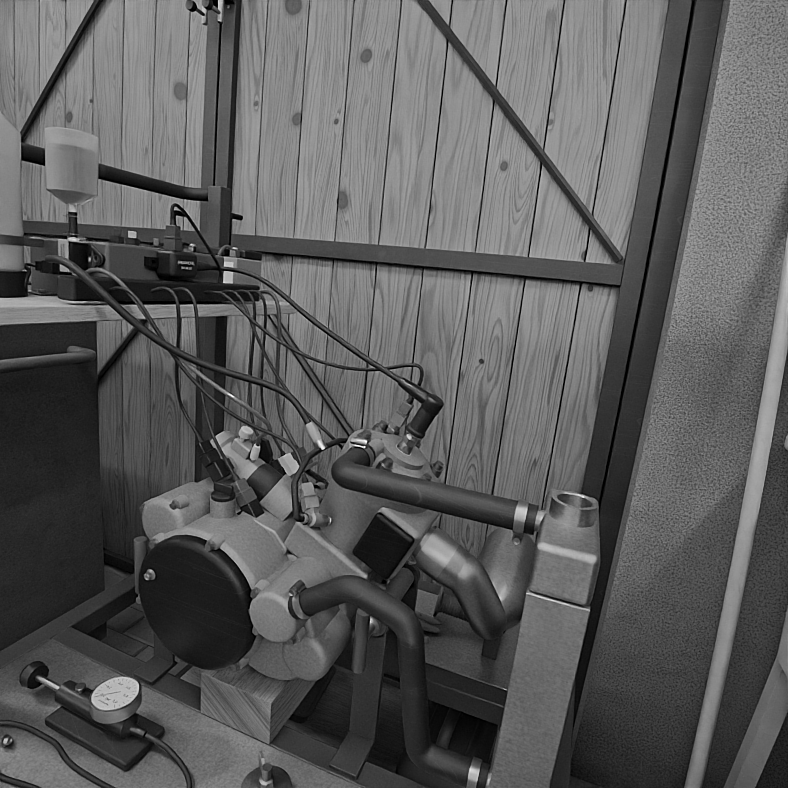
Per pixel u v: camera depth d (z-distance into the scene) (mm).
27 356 923
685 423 919
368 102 1147
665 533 962
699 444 916
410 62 1100
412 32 1087
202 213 1327
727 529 922
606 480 1067
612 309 1042
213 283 724
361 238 1207
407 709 491
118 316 585
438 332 1180
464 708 731
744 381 874
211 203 938
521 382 1132
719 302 868
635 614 1007
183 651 597
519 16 1009
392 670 735
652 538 972
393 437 622
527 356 1118
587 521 413
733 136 820
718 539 930
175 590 583
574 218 1038
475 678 757
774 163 807
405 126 1127
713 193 844
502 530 812
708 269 866
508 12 1015
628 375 1013
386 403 1256
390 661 734
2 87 1542
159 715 633
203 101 1296
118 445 1610
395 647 727
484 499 449
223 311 755
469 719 831
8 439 915
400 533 545
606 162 1000
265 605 533
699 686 985
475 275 1128
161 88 1335
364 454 536
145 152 1387
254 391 1388
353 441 544
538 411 1129
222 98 1251
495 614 587
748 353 865
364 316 1238
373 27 1115
